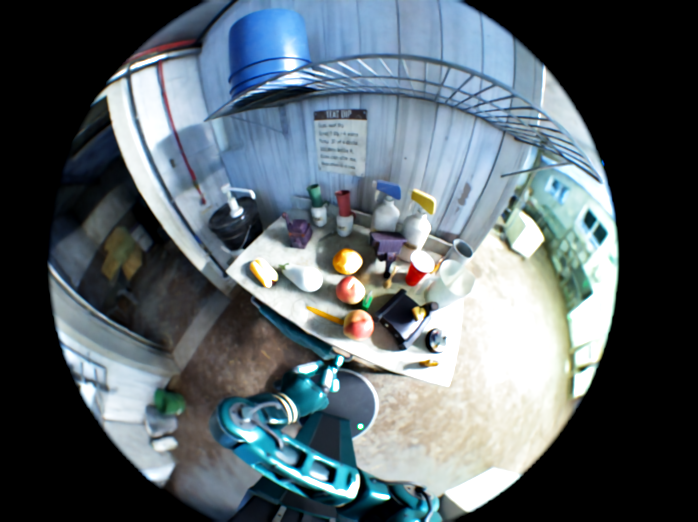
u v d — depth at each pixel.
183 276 1.632
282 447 0.084
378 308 0.455
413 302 0.401
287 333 0.554
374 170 0.503
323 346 0.443
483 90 0.059
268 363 1.044
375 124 0.373
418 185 0.457
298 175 0.682
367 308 0.420
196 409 0.631
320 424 0.477
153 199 0.488
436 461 0.340
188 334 1.118
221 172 0.886
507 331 0.920
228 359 1.028
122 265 1.236
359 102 0.334
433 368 0.315
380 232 0.521
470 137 0.245
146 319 1.119
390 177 0.492
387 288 0.497
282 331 0.516
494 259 1.577
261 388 0.900
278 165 0.684
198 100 0.411
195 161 0.658
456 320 0.394
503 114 0.125
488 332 0.992
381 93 0.280
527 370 0.519
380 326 0.418
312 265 0.572
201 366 0.934
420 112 0.278
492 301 1.194
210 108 0.498
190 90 0.314
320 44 0.186
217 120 0.464
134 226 1.625
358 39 0.149
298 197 0.768
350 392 0.729
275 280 0.517
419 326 0.361
